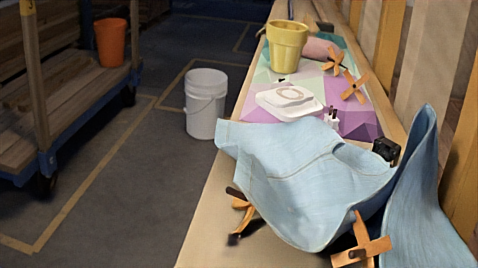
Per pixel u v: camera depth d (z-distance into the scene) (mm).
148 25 5045
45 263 1458
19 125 1755
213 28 5159
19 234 1576
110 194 1913
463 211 430
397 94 728
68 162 2126
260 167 407
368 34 1164
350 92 732
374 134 617
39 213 1719
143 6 4730
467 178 412
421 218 391
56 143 1752
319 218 420
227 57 4048
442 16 585
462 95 2081
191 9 6262
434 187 419
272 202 385
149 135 2478
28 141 1632
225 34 4911
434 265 351
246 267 356
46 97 2062
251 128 599
